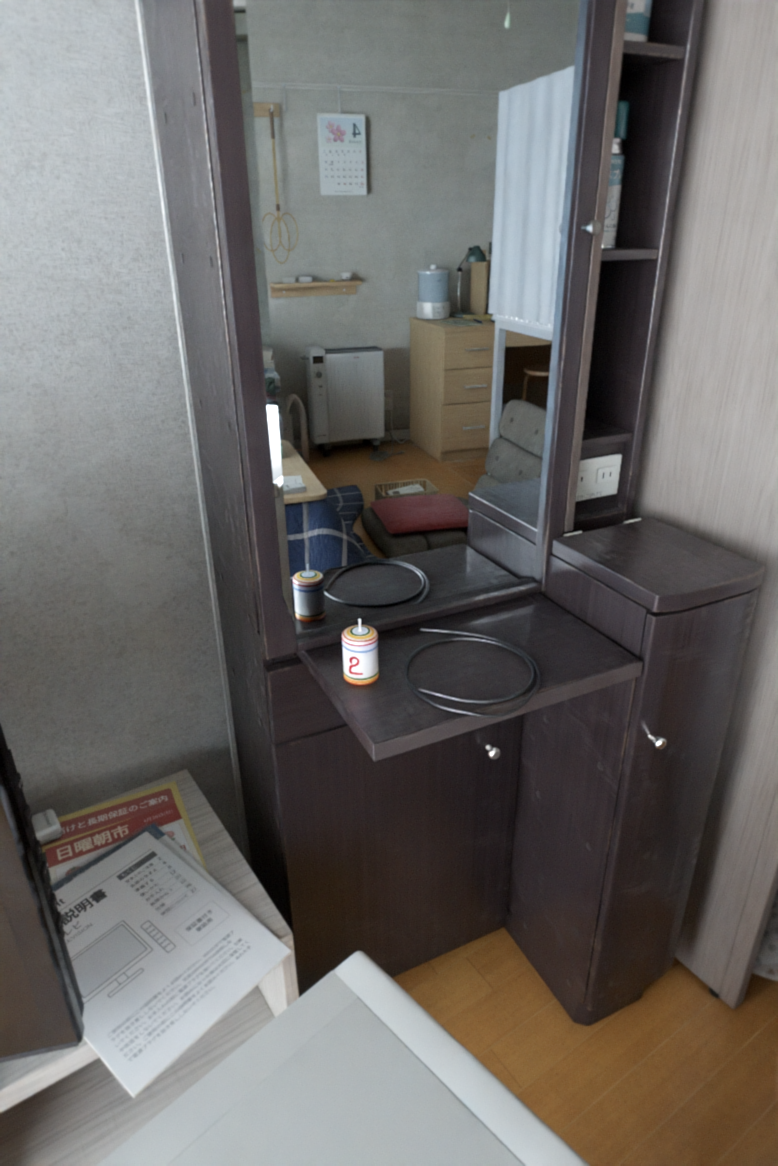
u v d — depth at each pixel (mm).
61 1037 705
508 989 1279
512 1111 399
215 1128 393
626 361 1020
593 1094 1123
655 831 1016
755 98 847
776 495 945
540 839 1178
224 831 1052
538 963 1295
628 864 1022
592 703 982
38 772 1070
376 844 1112
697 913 1245
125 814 1085
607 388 1064
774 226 865
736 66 855
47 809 1100
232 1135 390
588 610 950
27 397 888
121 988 825
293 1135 390
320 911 1116
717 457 1001
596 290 873
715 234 925
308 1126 393
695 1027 1215
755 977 1293
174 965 850
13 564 947
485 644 907
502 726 1132
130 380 947
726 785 1127
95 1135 886
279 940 886
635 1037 1201
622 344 1020
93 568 1008
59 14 775
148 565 1050
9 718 1017
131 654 1085
